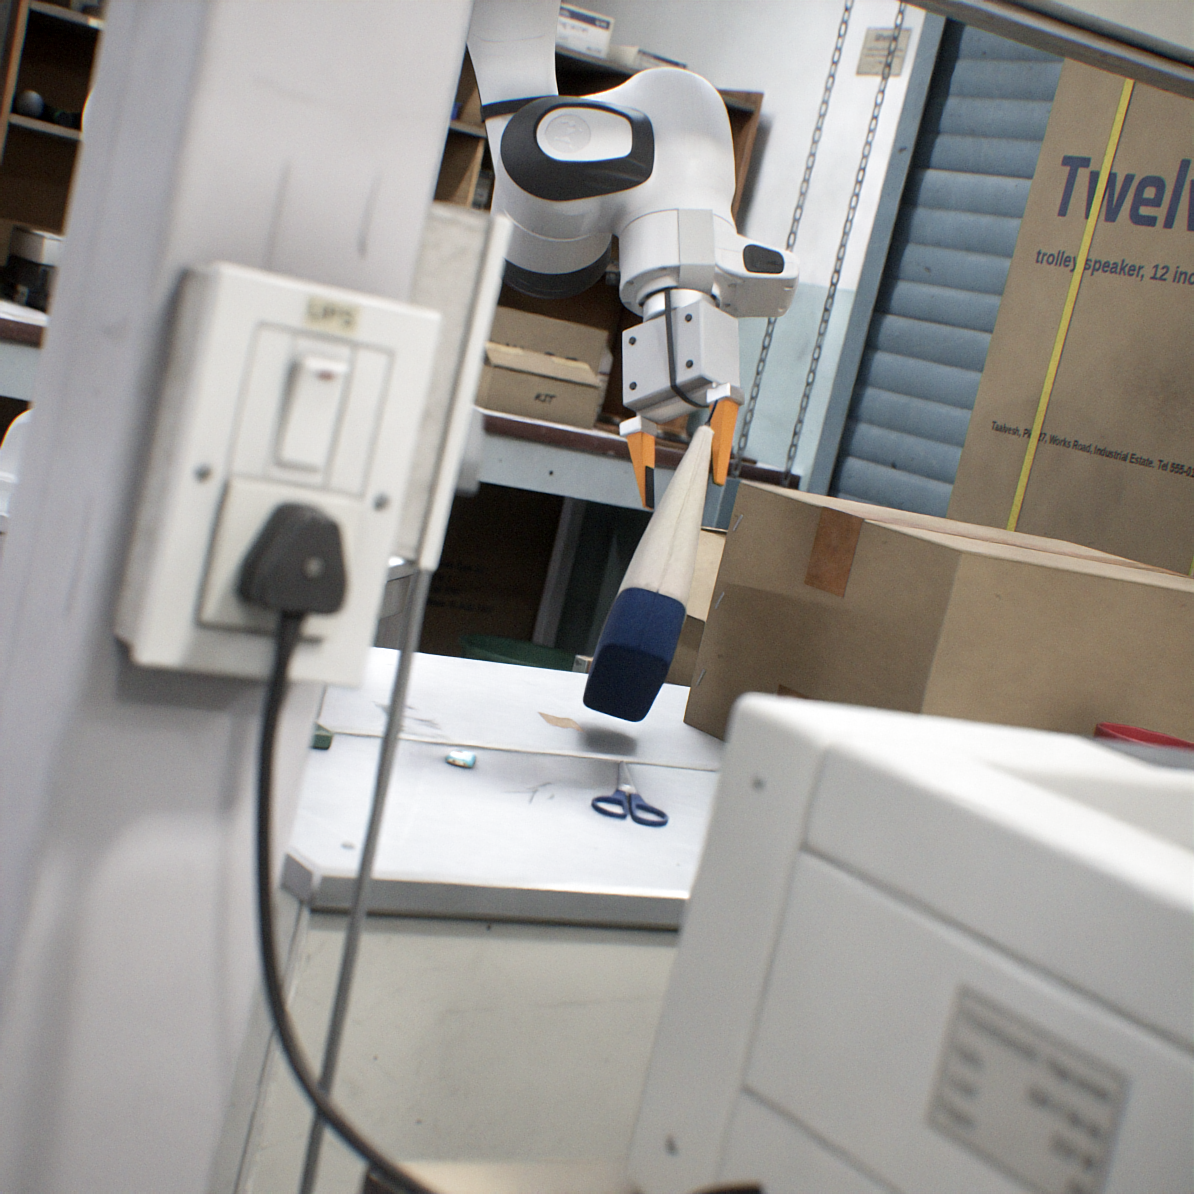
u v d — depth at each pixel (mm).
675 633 1574
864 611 1676
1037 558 1686
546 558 5578
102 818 832
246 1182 1198
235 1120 1217
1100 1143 640
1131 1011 636
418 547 885
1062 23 1645
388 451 814
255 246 812
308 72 808
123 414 805
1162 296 2361
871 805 733
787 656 1743
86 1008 846
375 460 812
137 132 823
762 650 1769
